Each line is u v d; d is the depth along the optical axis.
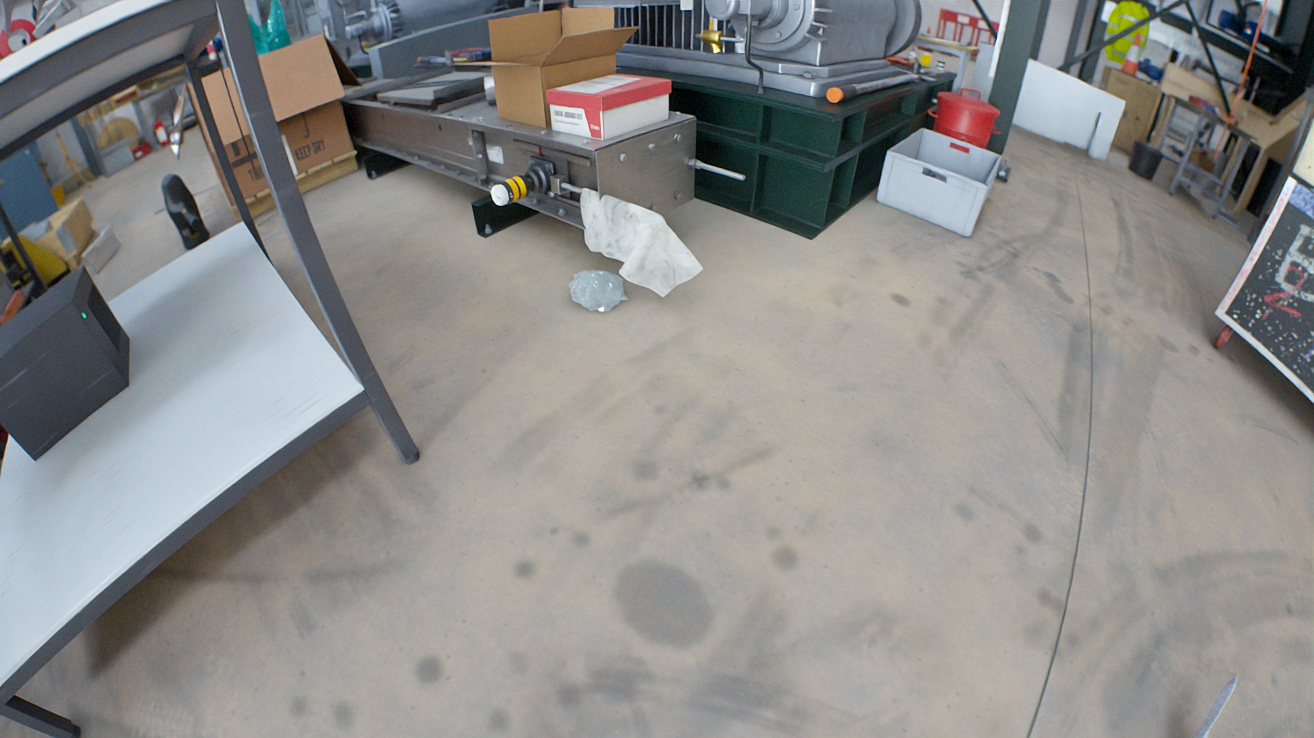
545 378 1.055
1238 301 0.993
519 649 0.636
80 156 4.244
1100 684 0.507
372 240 1.581
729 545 0.767
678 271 1.147
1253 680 0.397
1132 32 3.348
